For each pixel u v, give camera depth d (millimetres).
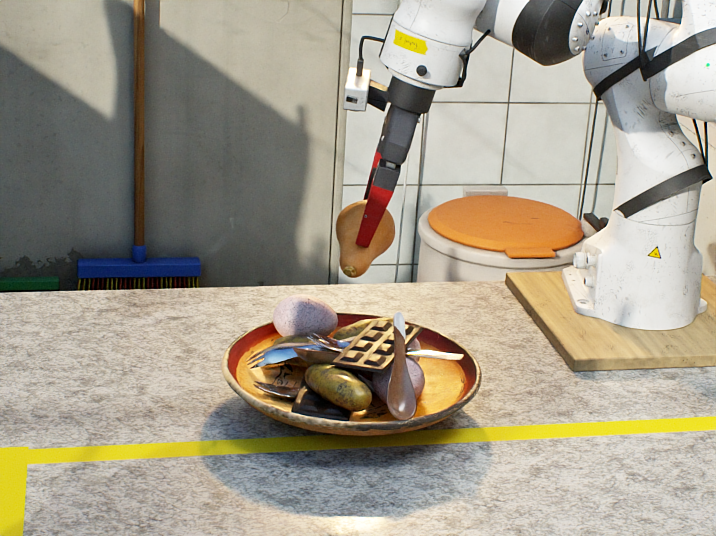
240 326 1851
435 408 1590
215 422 1599
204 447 1544
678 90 1754
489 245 2955
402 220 3314
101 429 1569
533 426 1633
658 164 1806
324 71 3216
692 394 1735
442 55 1495
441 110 3291
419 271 3119
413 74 1501
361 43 1547
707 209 2865
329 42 3193
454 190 3370
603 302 1888
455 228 3015
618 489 1508
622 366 1787
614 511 1465
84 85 3131
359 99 1512
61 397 1636
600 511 1464
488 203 3177
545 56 1519
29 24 3062
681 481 1532
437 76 1504
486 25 1548
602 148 3398
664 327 1868
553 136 3364
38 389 1652
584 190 3368
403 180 3337
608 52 1814
